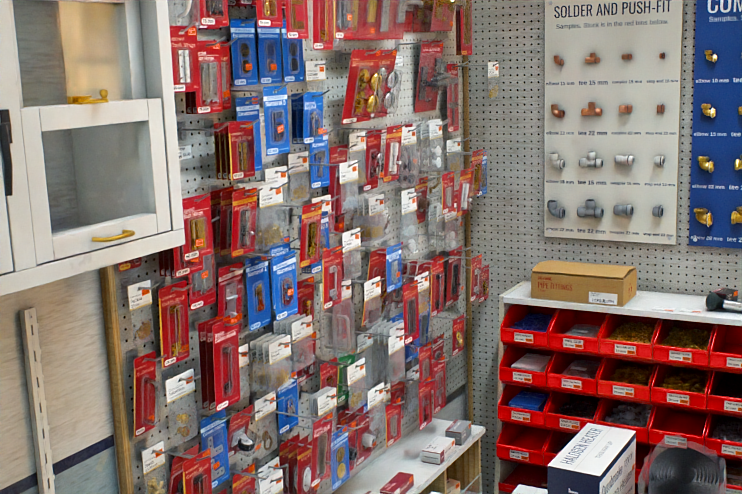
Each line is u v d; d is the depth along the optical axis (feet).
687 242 10.028
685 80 9.732
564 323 10.432
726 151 9.630
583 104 10.251
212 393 6.890
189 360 6.957
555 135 10.467
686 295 10.093
